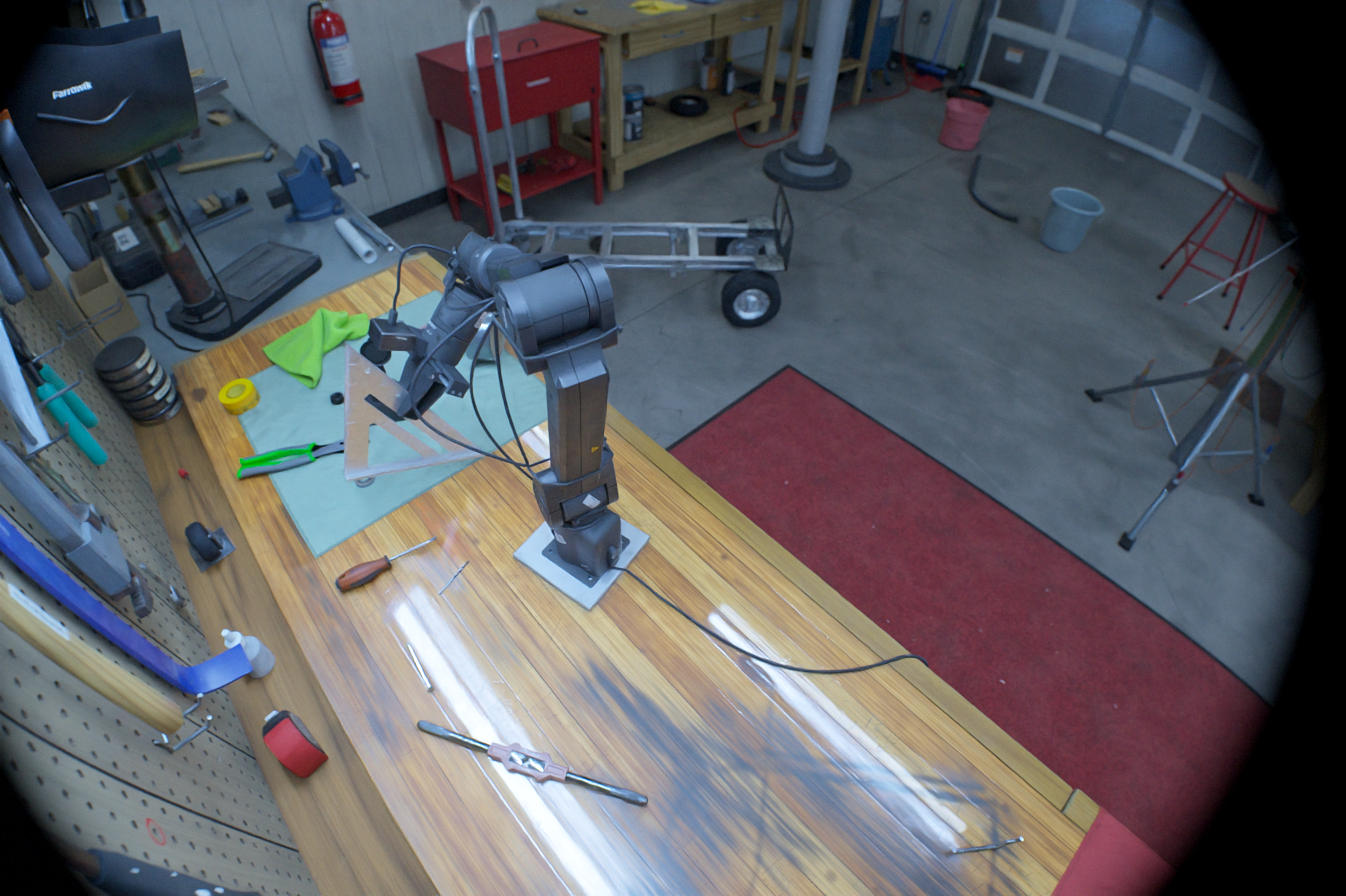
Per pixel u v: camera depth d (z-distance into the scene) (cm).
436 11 281.1
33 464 53.8
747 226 270.1
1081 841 58.3
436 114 283.1
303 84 261.4
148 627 61.1
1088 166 388.4
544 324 51.7
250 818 55.5
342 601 80.3
